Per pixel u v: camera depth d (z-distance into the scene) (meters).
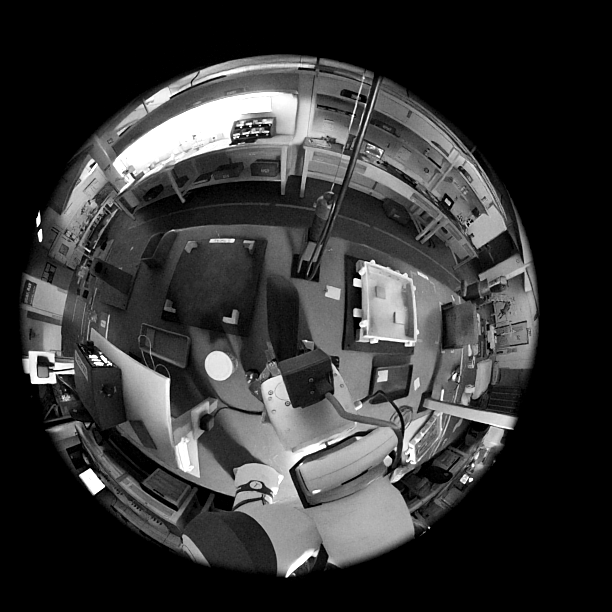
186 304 0.446
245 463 0.348
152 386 0.169
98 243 1.752
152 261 0.446
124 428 0.137
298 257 0.485
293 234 0.512
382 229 1.570
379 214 1.643
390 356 0.427
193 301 0.448
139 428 0.139
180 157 0.858
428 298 0.474
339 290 0.469
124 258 0.516
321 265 0.487
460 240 0.873
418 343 0.434
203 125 0.600
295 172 1.709
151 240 0.454
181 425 0.200
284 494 0.303
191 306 0.445
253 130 0.791
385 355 0.428
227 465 0.341
